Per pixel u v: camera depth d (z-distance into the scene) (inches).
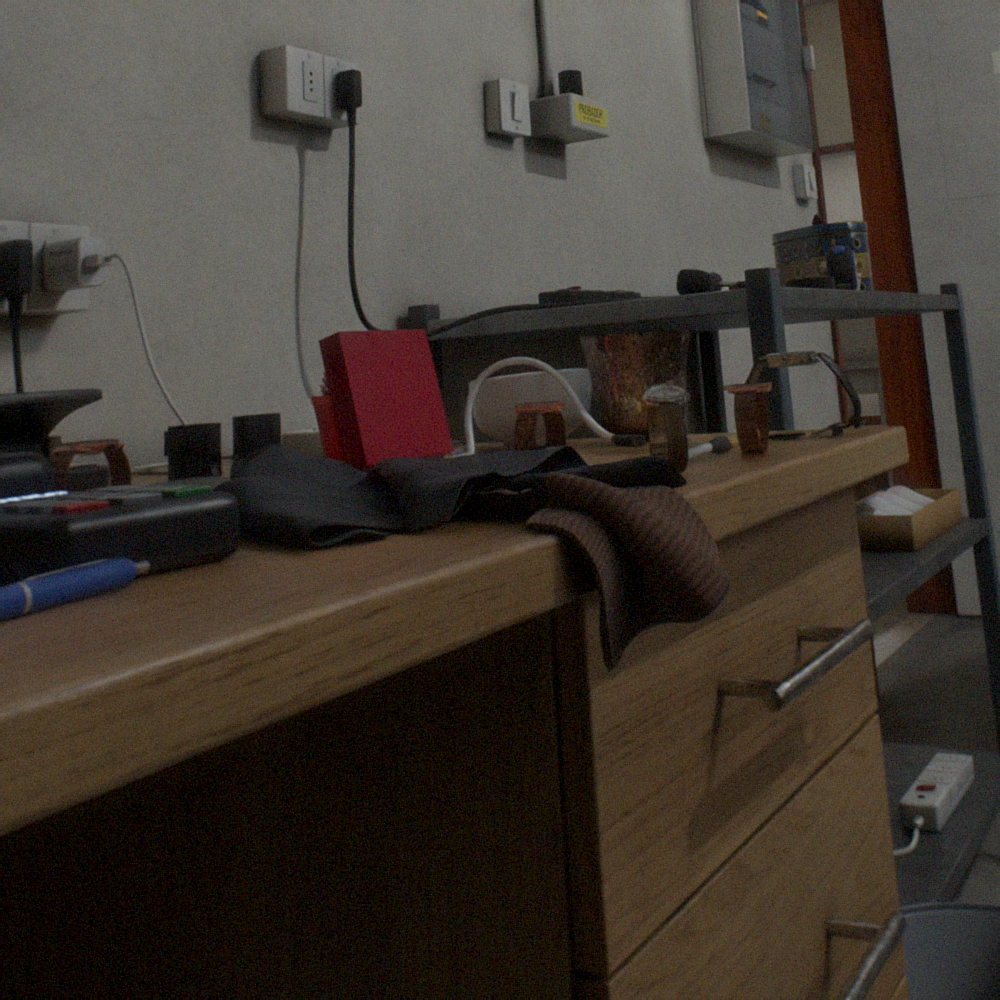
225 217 50.92
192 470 32.80
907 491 77.23
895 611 146.14
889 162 153.46
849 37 158.27
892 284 151.21
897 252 151.44
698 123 96.53
